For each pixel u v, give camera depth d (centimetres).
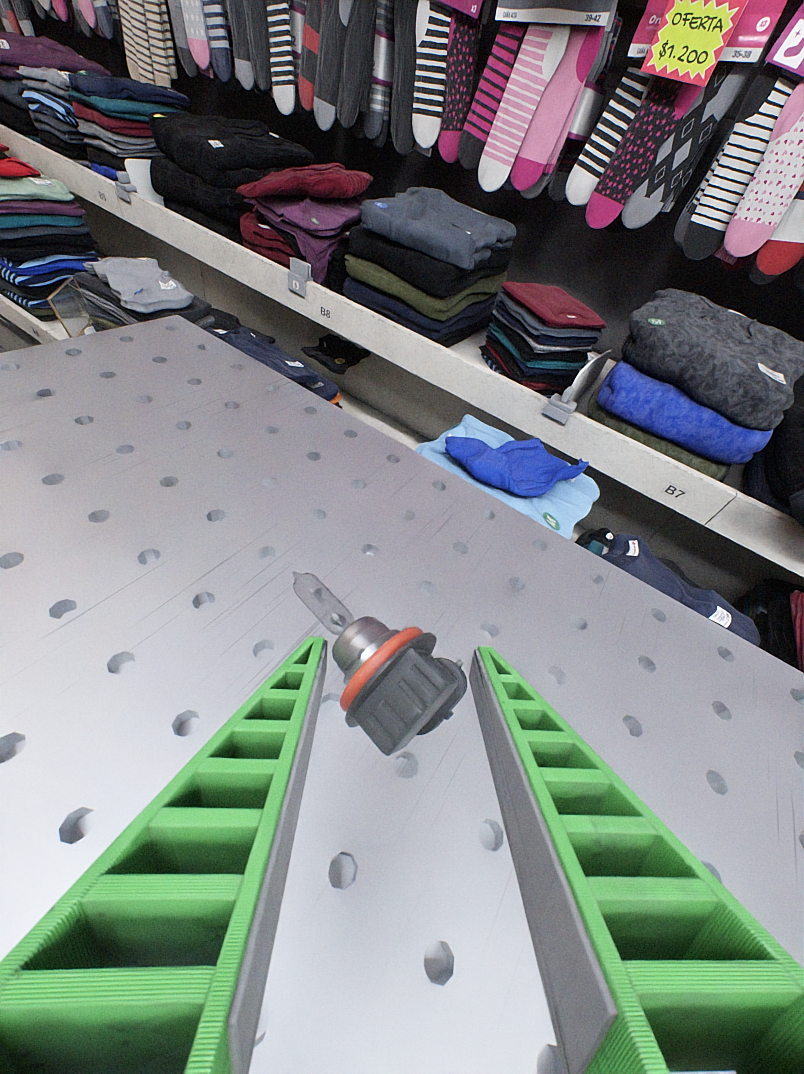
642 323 64.9
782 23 65.1
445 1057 14.8
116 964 5.9
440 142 87.9
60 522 26.1
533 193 85.5
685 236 73.5
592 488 68.9
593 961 5.3
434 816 19.5
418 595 27.7
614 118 72.2
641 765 23.1
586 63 69.0
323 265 88.5
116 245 148.2
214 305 136.3
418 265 75.8
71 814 17.3
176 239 101.0
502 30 71.5
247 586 25.6
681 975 5.2
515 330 78.7
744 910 6.0
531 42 70.1
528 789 7.7
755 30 59.5
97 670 20.9
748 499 63.1
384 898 17.3
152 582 24.6
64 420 32.1
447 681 9.7
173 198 100.8
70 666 20.7
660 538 94.2
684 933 6.4
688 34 61.2
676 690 26.7
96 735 19.1
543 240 100.1
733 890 20.0
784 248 68.0
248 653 22.9
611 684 26.1
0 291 120.6
